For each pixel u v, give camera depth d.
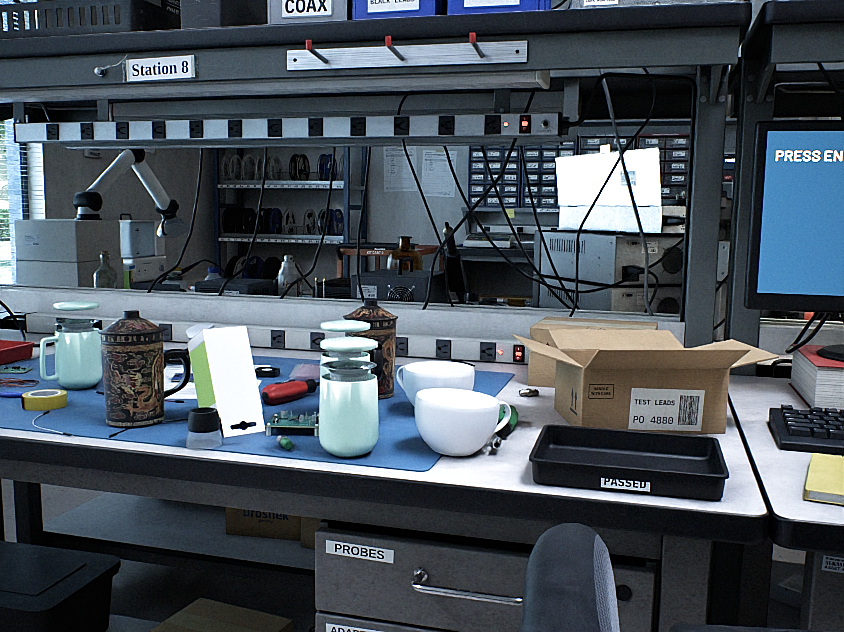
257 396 1.095
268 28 1.365
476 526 0.959
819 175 1.262
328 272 5.415
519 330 1.626
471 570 0.947
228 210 5.237
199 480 0.980
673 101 1.895
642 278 1.924
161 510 2.486
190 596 2.367
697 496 0.850
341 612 1.000
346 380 0.963
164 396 1.138
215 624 1.569
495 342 1.601
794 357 1.419
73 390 1.309
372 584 0.983
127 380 1.080
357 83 1.388
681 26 1.197
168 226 4.913
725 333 1.615
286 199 5.432
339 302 1.817
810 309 1.290
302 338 1.712
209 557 2.171
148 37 1.427
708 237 1.508
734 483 0.907
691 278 1.525
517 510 0.876
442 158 5.113
